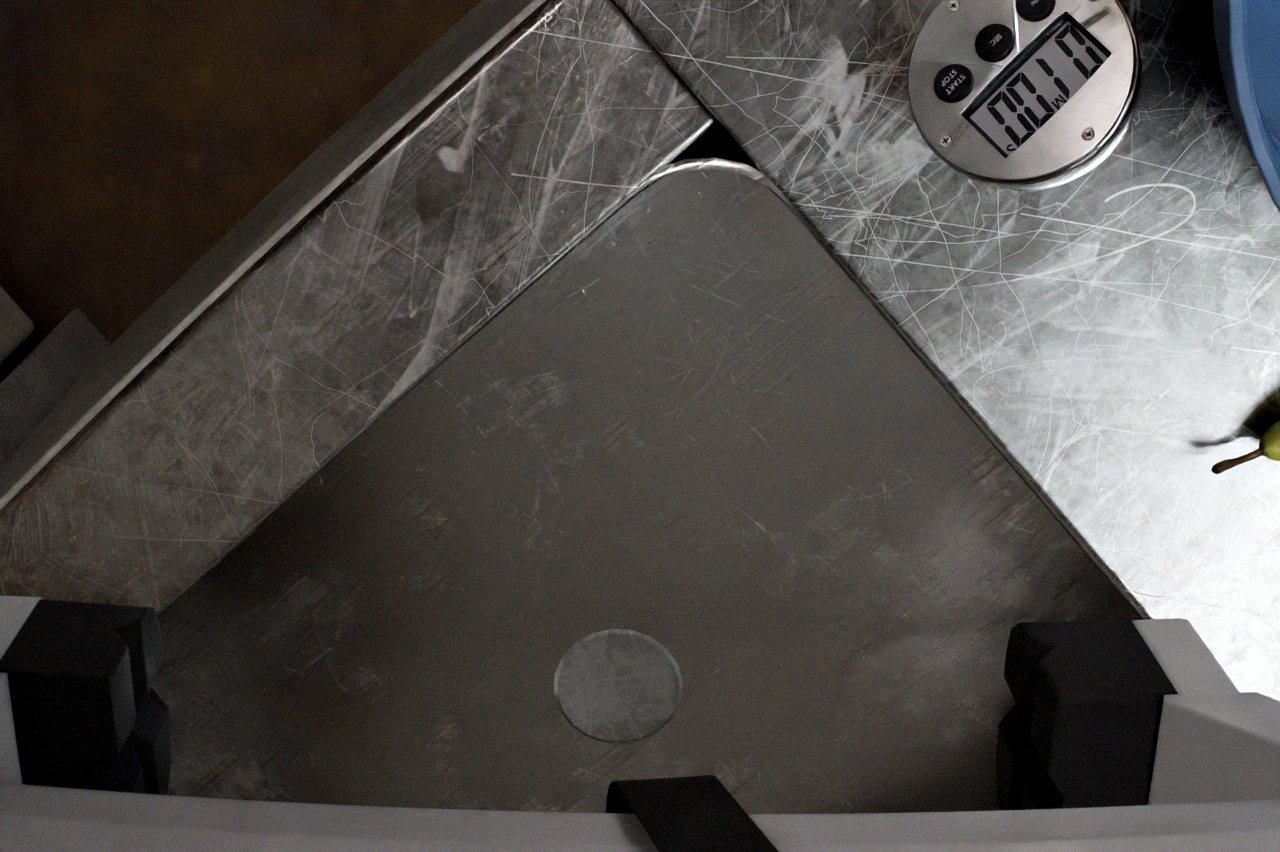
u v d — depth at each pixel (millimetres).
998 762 157
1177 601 723
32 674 129
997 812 104
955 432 904
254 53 1489
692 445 892
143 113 1492
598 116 652
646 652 917
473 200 655
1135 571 718
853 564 916
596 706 923
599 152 655
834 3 650
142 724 144
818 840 98
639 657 918
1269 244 688
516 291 666
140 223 1515
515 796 933
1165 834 100
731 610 917
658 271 869
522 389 877
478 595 902
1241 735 131
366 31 1494
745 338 881
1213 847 98
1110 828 101
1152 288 688
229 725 908
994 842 99
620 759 933
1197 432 705
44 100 1479
